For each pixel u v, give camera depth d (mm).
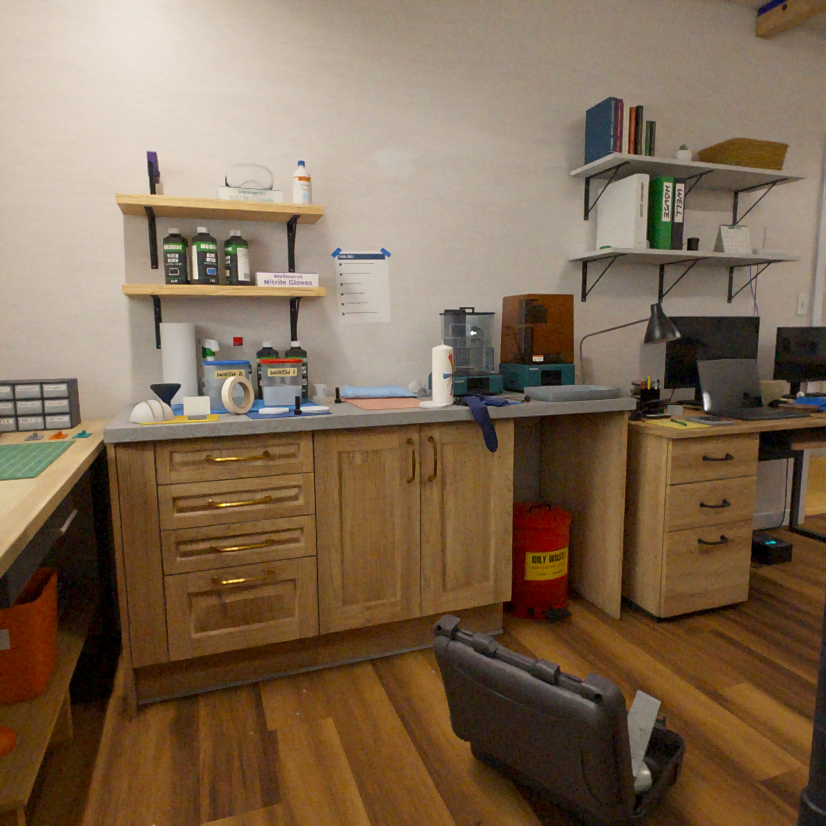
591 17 2554
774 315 3122
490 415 1937
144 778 1483
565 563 2309
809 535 3153
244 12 2101
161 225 2097
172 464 1671
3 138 1912
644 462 2250
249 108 2145
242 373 1910
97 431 1824
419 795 1420
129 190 2050
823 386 5041
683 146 2538
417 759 1540
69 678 1542
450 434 1941
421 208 2407
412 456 1860
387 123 2318
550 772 1247
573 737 1154
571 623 2247
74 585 2149
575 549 2497
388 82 2300
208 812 1375
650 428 2182
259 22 2121
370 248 2357
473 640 1306
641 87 2680
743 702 1762
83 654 2049
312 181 2251
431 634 2085
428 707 1752
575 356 2741
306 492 1803
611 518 2265
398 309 2428
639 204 2423
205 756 1558
